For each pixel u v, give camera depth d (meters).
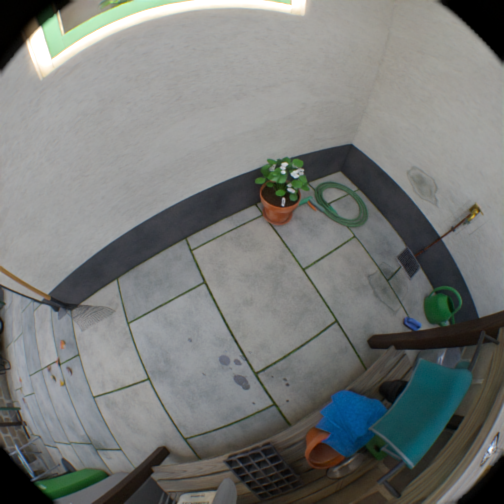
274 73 0.456
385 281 0.955
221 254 1.035
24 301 0.823
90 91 0.206
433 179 0.642
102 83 0.213
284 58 0.400
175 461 0.515
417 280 0.948
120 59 0.182
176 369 0.775
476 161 0.317
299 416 0.673
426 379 0.217
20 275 0.376
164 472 0.349
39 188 0.287
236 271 0.994
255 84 0.480
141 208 0.714
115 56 0.163
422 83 0.332
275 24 0.249
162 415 0.653
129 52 0.179
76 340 0.775
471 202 0.451
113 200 0.583
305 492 0.310
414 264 0.995
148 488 0.295
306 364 0.791
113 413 0.605
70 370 0.670
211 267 1.004
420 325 0.748
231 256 1.030
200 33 0.225
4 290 0.820
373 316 0.873
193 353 0.815
